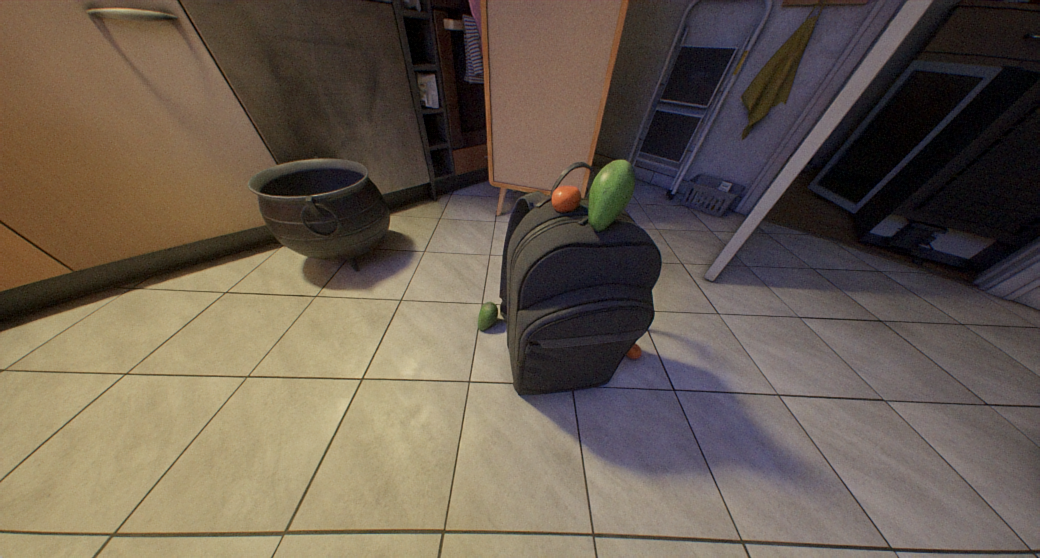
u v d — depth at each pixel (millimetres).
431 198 1458
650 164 1743
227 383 666
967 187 1058
